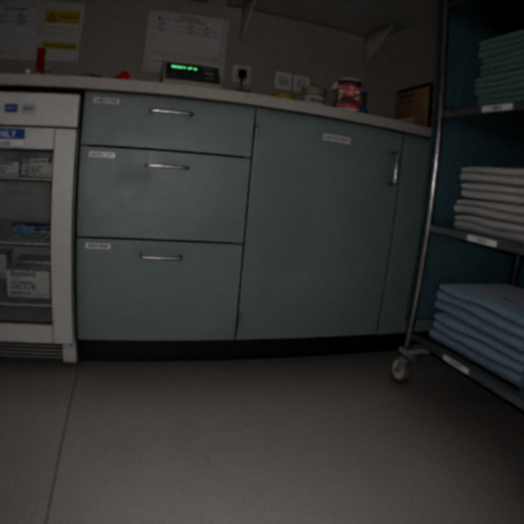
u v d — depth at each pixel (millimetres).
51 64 1539
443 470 869
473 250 1314
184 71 1378
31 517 631
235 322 1352
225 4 1679
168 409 1084
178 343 1376
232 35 1719
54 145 1065
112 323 1240
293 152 1287
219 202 1256
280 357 1495
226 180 1248
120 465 826
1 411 936
